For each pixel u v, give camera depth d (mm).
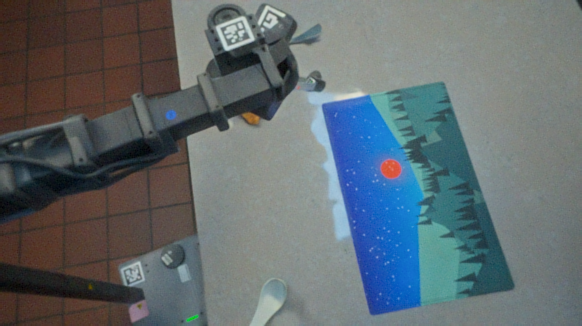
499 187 859
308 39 987
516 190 856
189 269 1383
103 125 426
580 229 828
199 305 1347
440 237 829
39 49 1865
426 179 867
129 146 425
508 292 795
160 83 1791
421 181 866
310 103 934
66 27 1898
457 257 816
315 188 872
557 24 976
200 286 1365
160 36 1867
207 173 890
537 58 950
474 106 918
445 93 927
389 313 790
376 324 785
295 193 870
